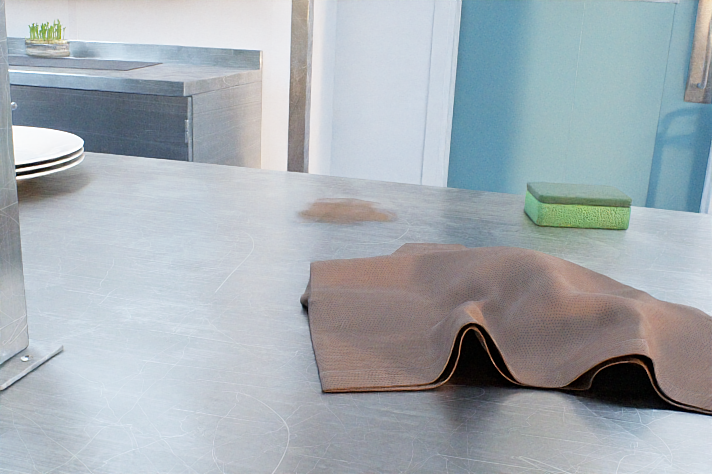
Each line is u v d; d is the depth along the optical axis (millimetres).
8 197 397
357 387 407
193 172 917
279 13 2472
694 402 406
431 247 660
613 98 2697
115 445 345
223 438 356
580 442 368
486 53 2761
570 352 447
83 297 515
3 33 378
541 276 492
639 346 409
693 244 720
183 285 547
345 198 822
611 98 2699
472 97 2814
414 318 492
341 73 2831
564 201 747
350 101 2851
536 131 2791
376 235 695
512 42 2729
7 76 385
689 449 365
